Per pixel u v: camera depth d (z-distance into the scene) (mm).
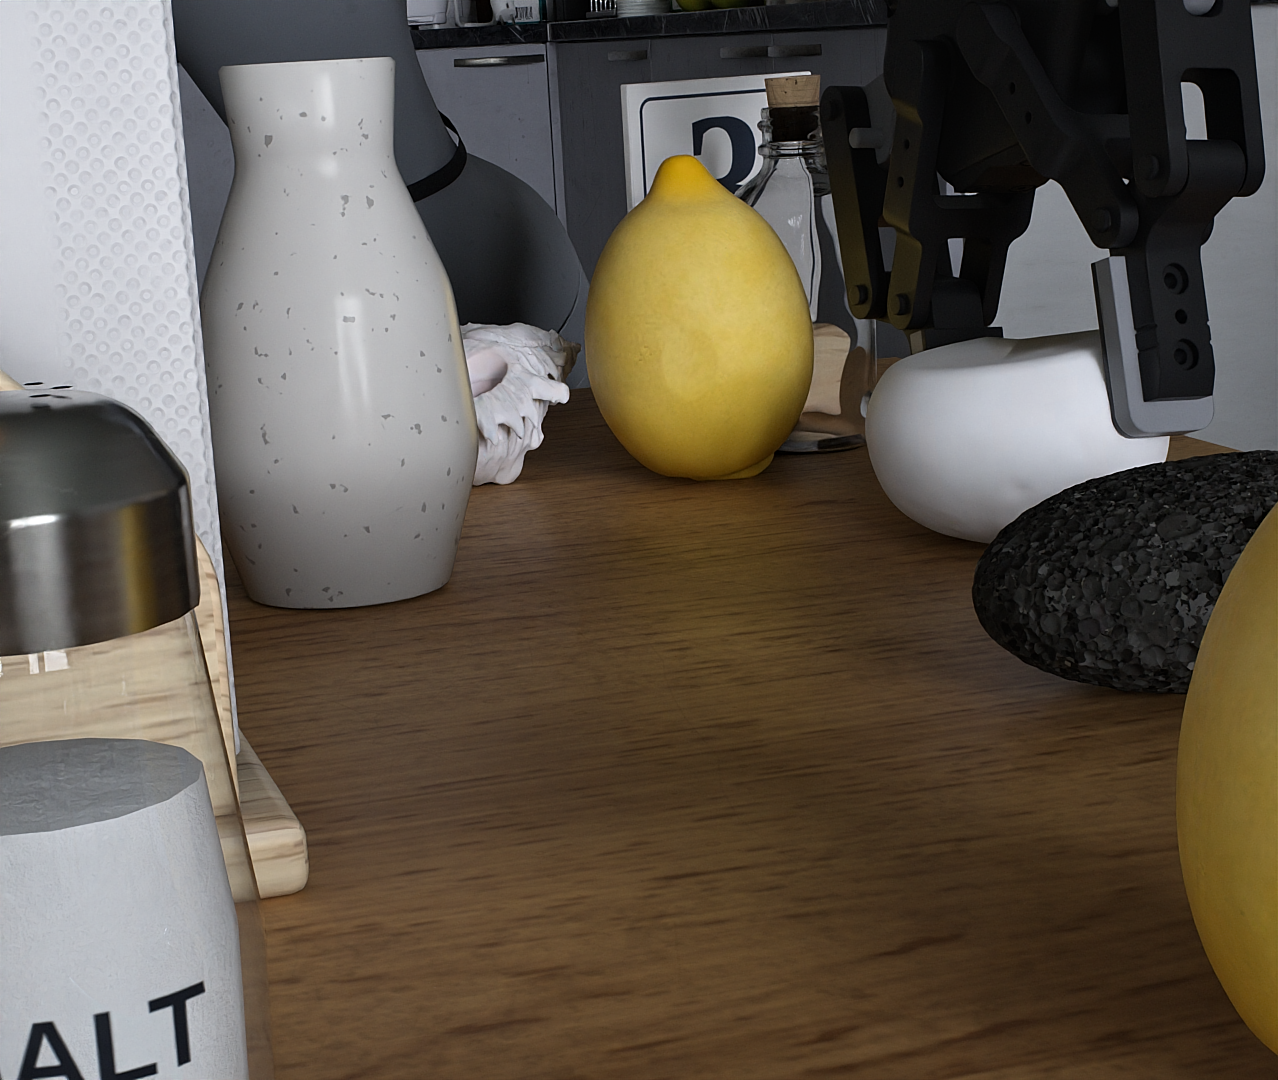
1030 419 507
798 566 528
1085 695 416
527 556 553
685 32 3324
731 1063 276
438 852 354
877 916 319
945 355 541
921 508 527
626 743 403
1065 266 2655
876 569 520
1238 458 428
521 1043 285
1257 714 230
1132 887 324
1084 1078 267
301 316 491
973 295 583
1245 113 494
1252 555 239
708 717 416
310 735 418
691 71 3355
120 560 220
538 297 908
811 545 548
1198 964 297
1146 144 491
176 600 226
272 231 495
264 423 495
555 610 500
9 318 336
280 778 395
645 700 428
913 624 471
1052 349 523
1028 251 2638
